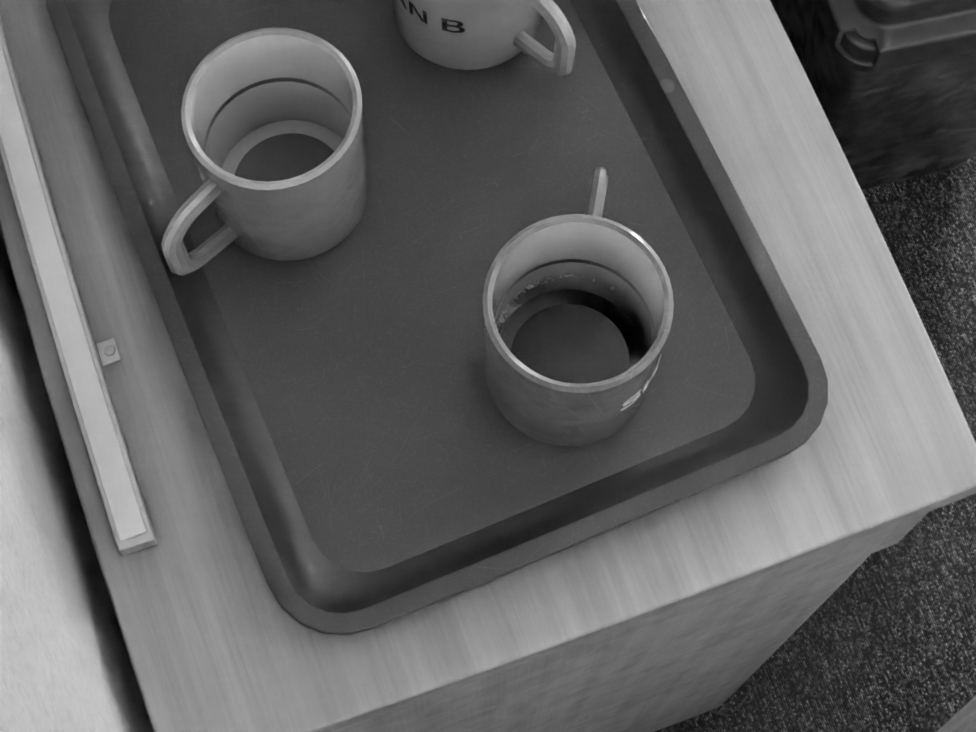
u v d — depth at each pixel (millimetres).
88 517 861
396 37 935
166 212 901
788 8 1719
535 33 928
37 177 900
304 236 865
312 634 844
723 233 891
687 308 890
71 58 912
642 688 1248
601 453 867
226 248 899
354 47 933
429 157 914
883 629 1749
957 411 878
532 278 851
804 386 862
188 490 865
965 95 1656
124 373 883
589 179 910
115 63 929
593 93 925
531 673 967
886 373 884
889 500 864
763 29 942
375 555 852
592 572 854
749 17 944
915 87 1598
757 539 858
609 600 849
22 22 943
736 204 887
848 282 898
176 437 873
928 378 883
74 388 866
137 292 896
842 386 882
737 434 867
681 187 906
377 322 887
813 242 905
